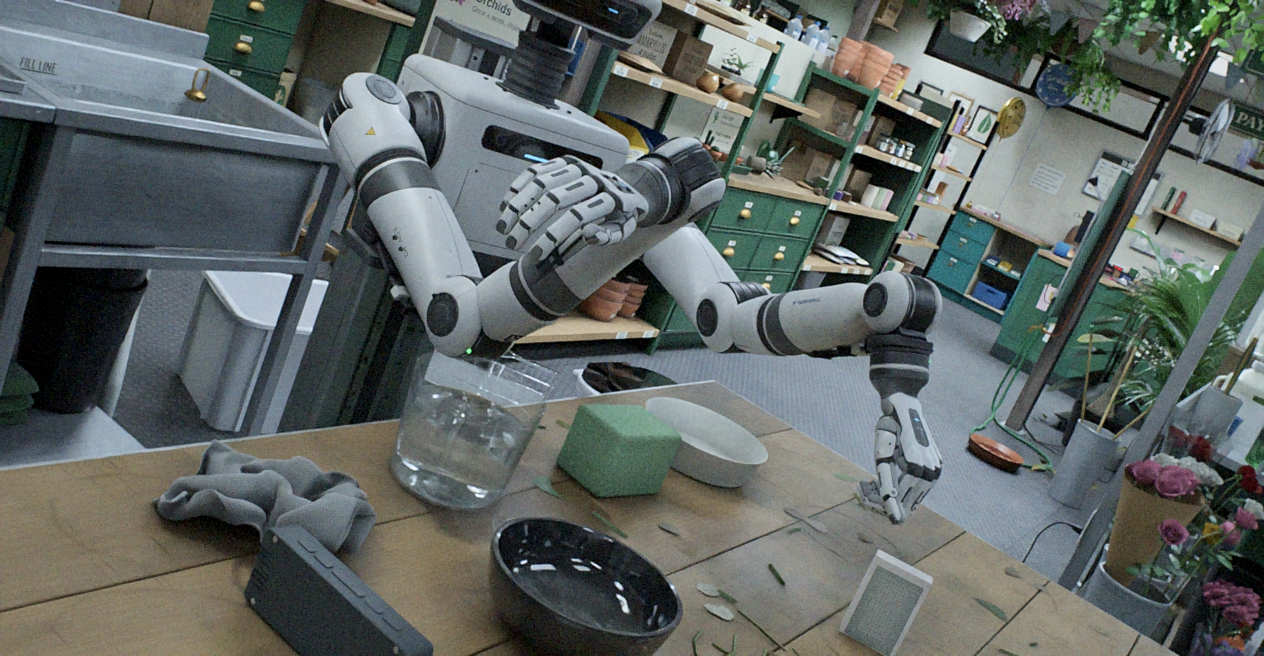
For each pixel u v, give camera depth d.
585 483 1.262
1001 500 5.397
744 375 5.661
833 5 11.494
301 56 6.511
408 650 0.751
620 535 1.192
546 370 4.167
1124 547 2.606
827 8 11.420
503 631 0.936
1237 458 3.568
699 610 1.106
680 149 1.111
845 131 6.620
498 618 0.951
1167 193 11.019
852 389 6.290
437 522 1.063
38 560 0.790
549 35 1.560
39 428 2.374
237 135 2.242
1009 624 1.392
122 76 2.552
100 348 2.436
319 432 1.139
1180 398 6.216
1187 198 10.930
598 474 1.251
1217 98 10.795
